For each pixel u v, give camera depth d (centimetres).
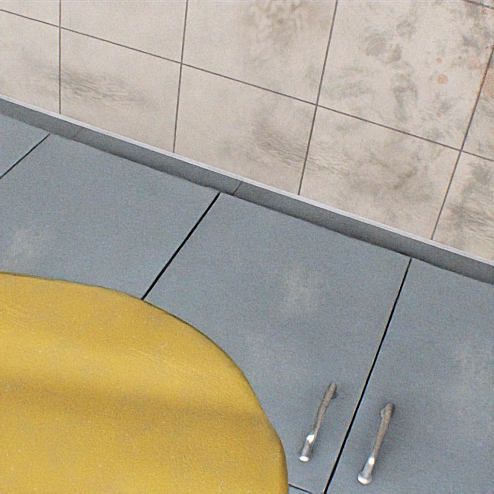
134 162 168.2
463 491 111.9
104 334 13.3
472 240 164.7
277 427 118.4
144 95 178.1
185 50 168.0
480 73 145.8
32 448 11.2
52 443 11.3
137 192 160.3
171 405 12.5
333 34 153.3
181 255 147.0
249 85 166.4
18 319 13.2
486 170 155.4
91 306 13.8
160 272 142.9
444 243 167.8
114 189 160.2
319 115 163.7
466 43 143.9
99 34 174.3
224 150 177.4
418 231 168.8
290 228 156.8
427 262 163.1
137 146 184.2
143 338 13.4
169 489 11.1
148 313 14.0
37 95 190.4
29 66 186.7
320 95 161.2
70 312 13.6
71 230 148.8
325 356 131.1
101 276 140.1
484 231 162.5
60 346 13.0
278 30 157.4
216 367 13.2
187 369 13.1
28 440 11.3
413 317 140.6
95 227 150.3
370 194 168.7
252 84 166.0
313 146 168.1
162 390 12.7
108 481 11.0
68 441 11.4
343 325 137.3
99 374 12.7
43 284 14.1
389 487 111.5
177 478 11.3
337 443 117.1
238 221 156.7
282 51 159.4
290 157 171.7
